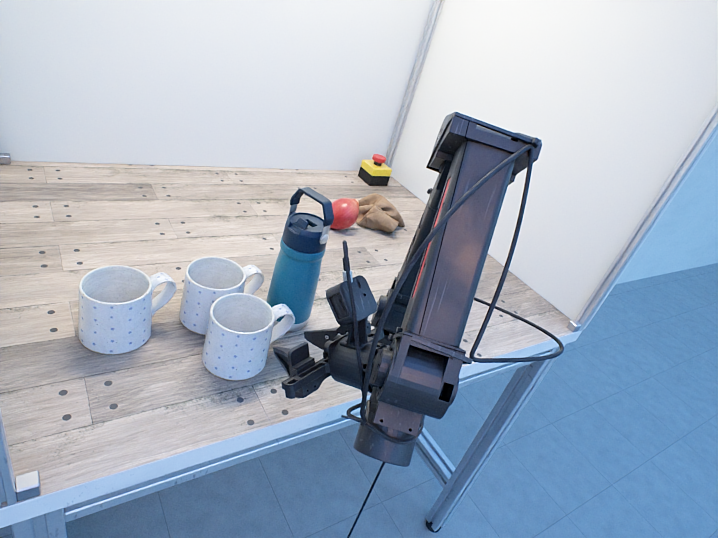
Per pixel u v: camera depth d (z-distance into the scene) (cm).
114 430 54.5
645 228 88.5
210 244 91.4
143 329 64.5
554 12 101.0
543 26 103.3
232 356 62.7
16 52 87.6
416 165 140.9
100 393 58.0
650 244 326.9
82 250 79.6
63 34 89.6
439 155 48.1
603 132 95.0
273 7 106.3
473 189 37.4
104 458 51.5
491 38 114.7
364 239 110.2
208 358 64.4
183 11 97.7
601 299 98.0
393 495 150.8
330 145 136.0
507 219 116.1
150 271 79.8
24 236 78.6
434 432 177.2
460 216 42.7
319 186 128.8
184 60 103.1
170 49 100.5
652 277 367.1
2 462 41.8
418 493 153.9
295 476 147.2
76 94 96.4
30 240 78.1
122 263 79.6
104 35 93.1
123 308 60.0
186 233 92.3
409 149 142.7
